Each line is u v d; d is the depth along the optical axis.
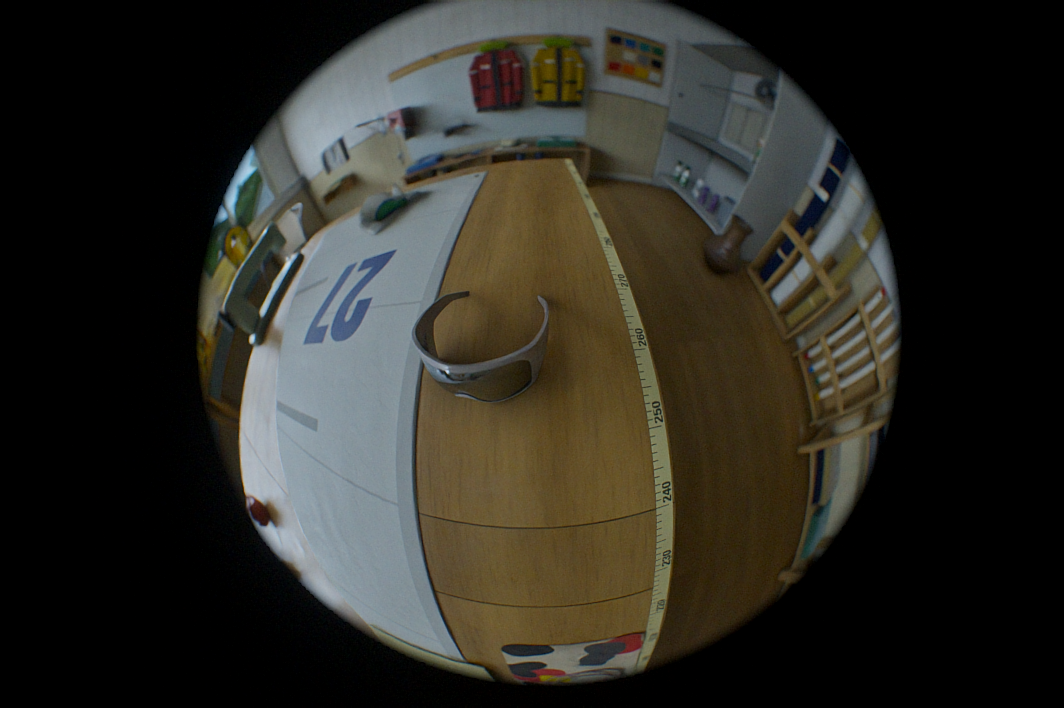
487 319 0.277
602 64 0.714
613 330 0.267
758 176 0.613
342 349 0.254
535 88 0.934
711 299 1.074
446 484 0.176
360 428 0.196
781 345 0.899
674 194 1.846
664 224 1.458
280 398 0.188
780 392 0.745
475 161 1.643
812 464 0.348
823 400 0.537
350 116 0.594
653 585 0.099
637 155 1.617
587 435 0.206
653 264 1.200
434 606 0.071
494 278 0.313
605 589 0.106
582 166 1.634
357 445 0.183
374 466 0.173
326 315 0.293
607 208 1.533
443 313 0.283
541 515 0.164
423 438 0.200
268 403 0.171
